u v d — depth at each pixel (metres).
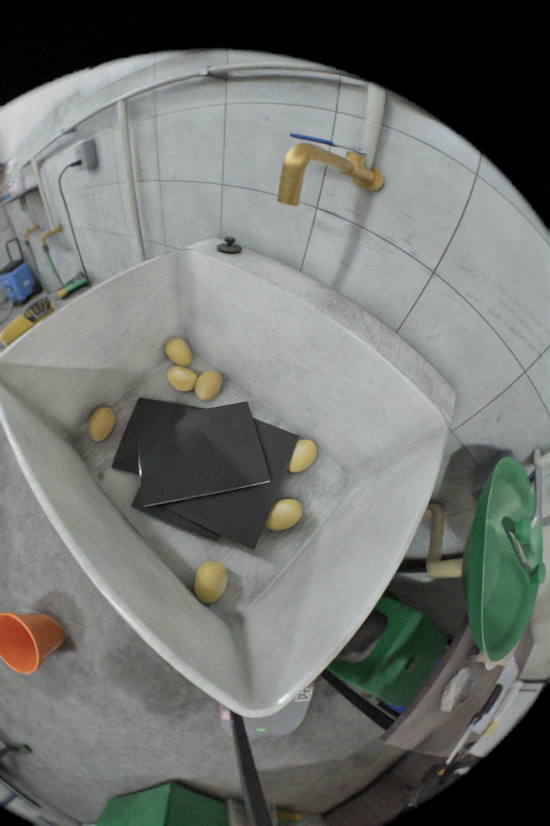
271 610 0.324
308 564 0.359
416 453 0.287
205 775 0.522
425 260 0.180
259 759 0.574
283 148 0.162
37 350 0.324
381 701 0.627
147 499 0.435
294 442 0.464
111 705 0.704
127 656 0.819
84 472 0.443
